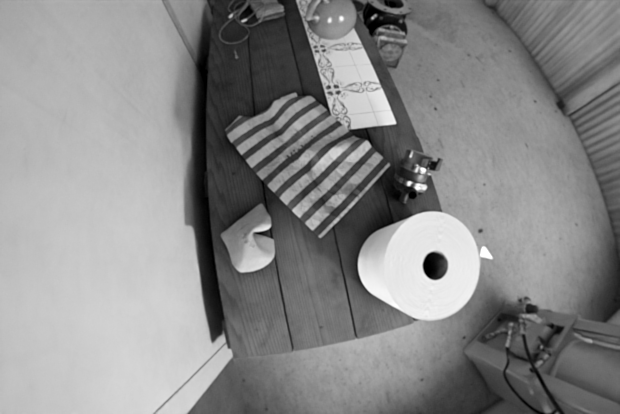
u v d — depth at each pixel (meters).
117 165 0.322
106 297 0.243
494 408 0.879
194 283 0.519
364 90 0.688
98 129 0.280
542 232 1.222
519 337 0.756
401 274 0.353
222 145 0.631
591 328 0.530
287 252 0.555
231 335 0.494
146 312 0.318
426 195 0.598
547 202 1.284
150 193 0.414
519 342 0.741
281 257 0.551
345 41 0.753
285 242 0.561
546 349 0.615
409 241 0.368
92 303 0.215
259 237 0.550
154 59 0.460
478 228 1.232
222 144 0.632
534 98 1.560
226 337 0.513
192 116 0.693
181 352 0.374
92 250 0.240
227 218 0.575
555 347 0.600
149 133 0.433
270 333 0.499
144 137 0.413
